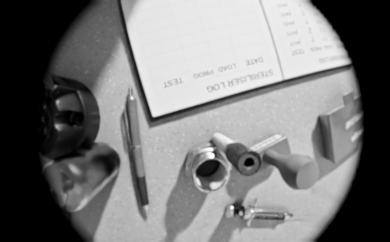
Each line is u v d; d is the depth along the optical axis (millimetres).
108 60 138
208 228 167
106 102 141
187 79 142
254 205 163
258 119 162
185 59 140
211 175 151
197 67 142
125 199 152
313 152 176
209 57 143
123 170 149
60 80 106
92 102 131
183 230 163
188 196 160
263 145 148
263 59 150
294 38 152
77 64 134
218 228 168
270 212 164
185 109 149
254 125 162
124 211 153
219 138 125
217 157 120
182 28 137
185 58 140
